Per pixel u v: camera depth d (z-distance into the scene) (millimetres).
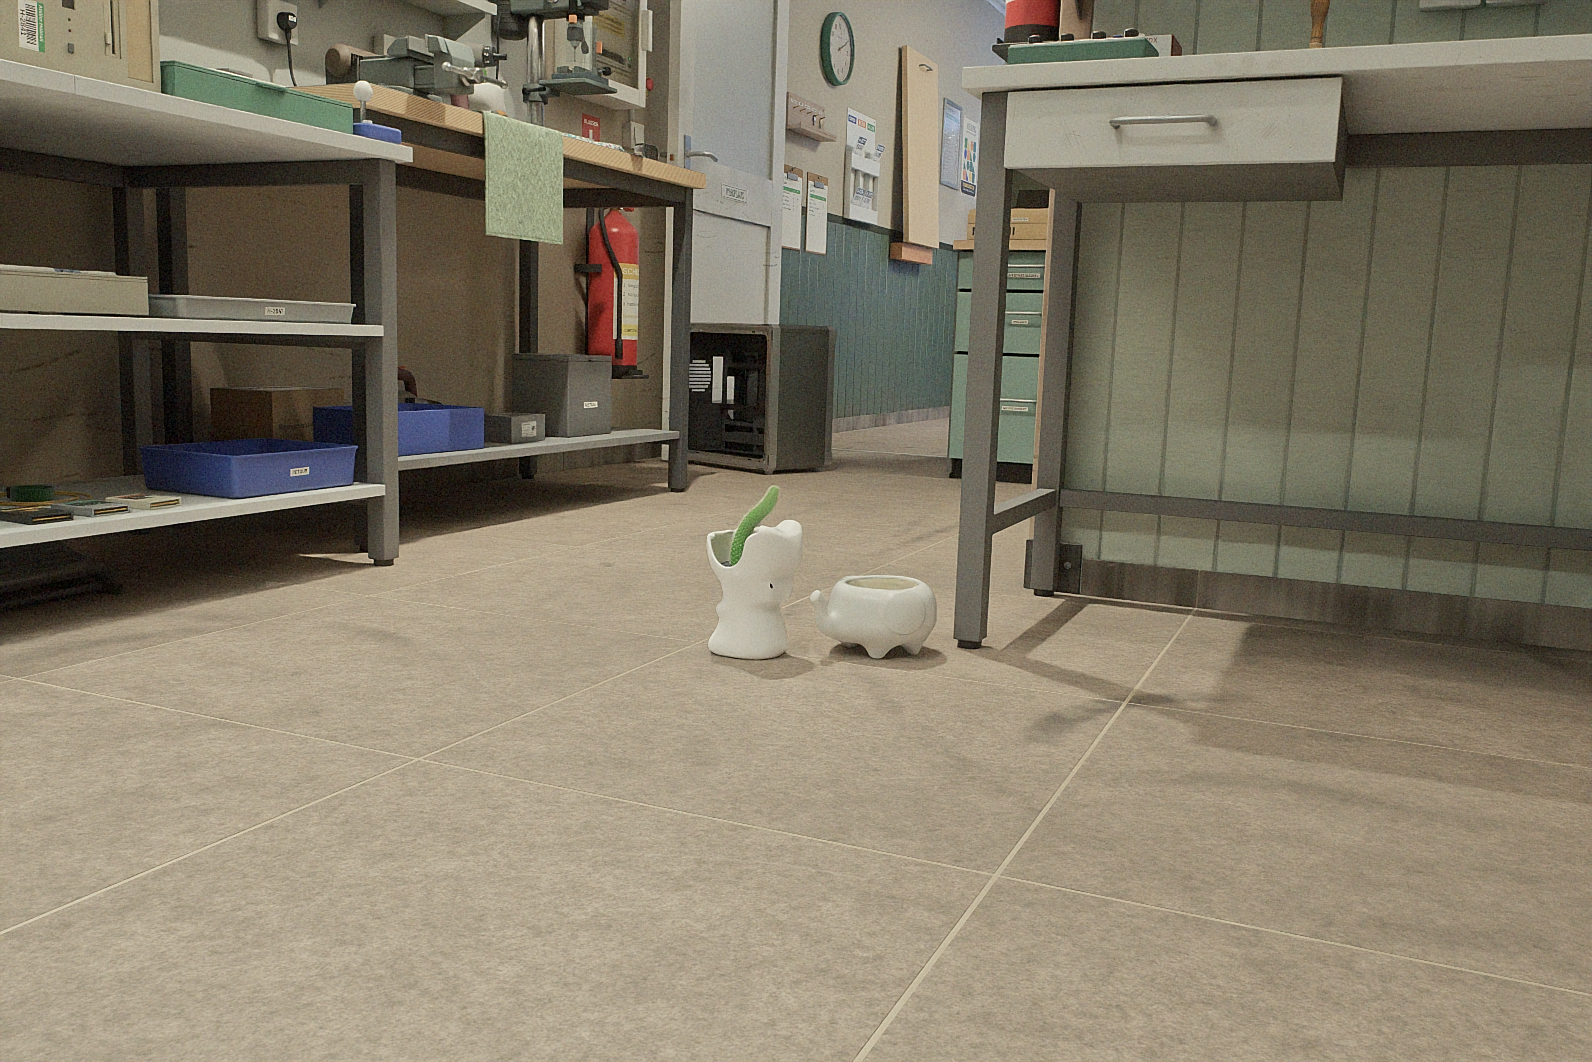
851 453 5028
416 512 3056
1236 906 1040
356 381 2462
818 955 933
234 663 1666
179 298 1918
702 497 3520
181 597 2046
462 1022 827
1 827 1113
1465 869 1131
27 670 1601
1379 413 2097
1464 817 1260
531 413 3142
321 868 1052
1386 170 2051
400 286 3342
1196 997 891
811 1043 816
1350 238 2084
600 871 1065
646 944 941
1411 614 2105
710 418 4494
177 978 870
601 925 968
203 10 2697
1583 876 1125
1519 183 1981
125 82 1829
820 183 5673
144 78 1858
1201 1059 813
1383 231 2063
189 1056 778
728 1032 826
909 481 4099
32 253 2431
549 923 969
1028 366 4058
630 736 1422
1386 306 2074
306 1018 825
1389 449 2097
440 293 3485
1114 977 915
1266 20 2096
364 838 1116
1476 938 997
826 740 1432
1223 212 2156
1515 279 1997
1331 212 2090
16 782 1220
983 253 1802
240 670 1634
